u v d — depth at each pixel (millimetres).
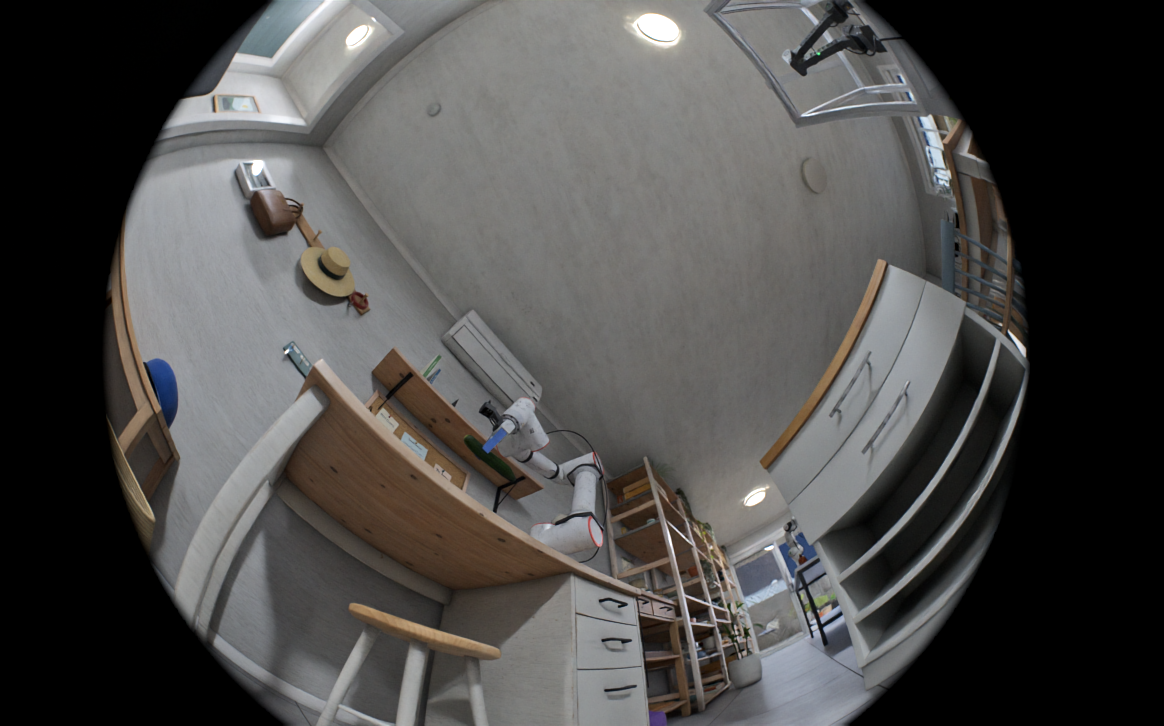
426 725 249
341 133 1382
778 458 718
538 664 434
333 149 1433
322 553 531
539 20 1082
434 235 1863
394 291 1606
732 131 1476
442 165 1633
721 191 1708
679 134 1535
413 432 1197
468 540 581
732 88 1291
